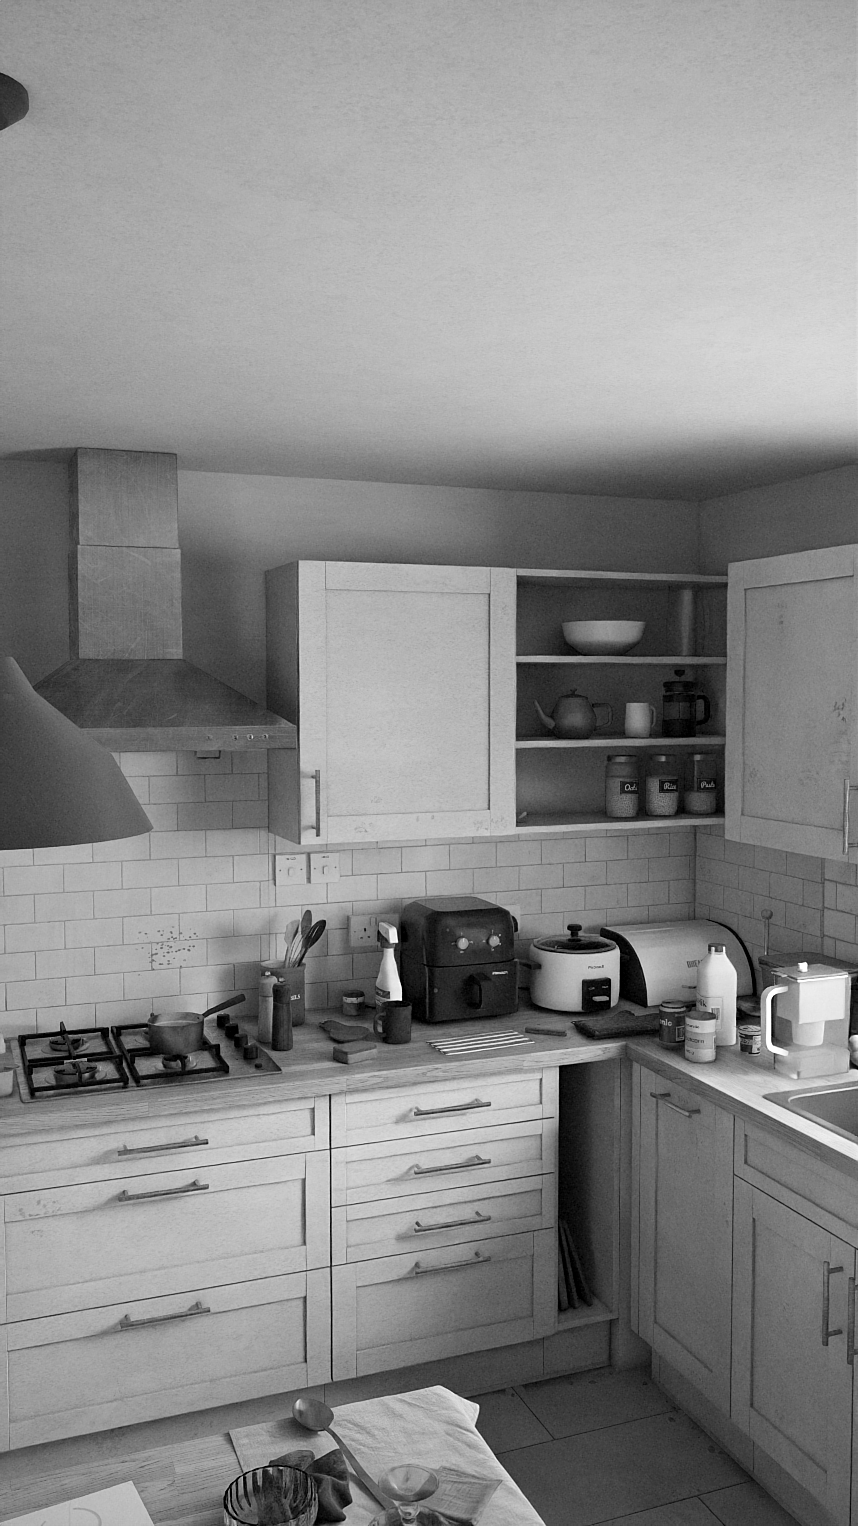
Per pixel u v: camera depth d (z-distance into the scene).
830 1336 2.467
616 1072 3.261
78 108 1.252
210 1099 2.811
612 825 3.515
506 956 3.374
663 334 2.057
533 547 3.713
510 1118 3.134
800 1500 2.713
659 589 3.854
